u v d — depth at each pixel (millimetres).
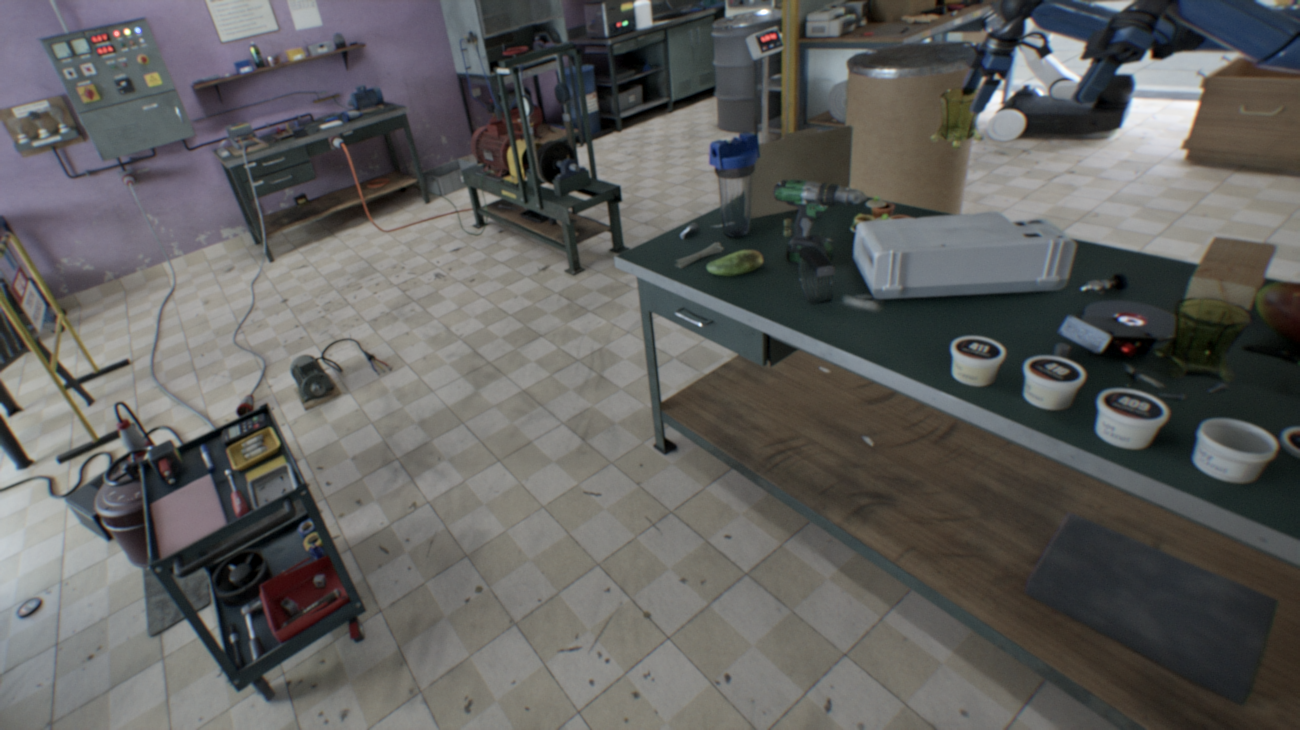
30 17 4052
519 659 1729
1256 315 1229
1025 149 4013
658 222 4083
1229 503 910
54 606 2204
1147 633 1281
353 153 5418
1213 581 1343
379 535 2210
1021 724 1391
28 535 2556
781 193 1658
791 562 1830
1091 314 1311
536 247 4096
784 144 1920
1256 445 943
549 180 3709
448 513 2240
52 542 2493
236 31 4669
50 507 2687
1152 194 3245
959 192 3112
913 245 1432
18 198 4312
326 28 4993
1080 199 3337
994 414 1135
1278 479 928
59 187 4413
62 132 4216
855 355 1347
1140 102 4333
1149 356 1187
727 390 2239
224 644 1757
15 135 4181
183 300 4426
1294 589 1346
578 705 1597
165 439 2972
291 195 5257
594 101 5933
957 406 1190
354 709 1694
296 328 3724
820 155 1944
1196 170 3376
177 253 4941
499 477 2348
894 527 1649
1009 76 4700
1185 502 940
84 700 1866
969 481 1728
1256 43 1114
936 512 1664
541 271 3779
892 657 1558
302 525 2110
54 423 3289
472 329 3333
